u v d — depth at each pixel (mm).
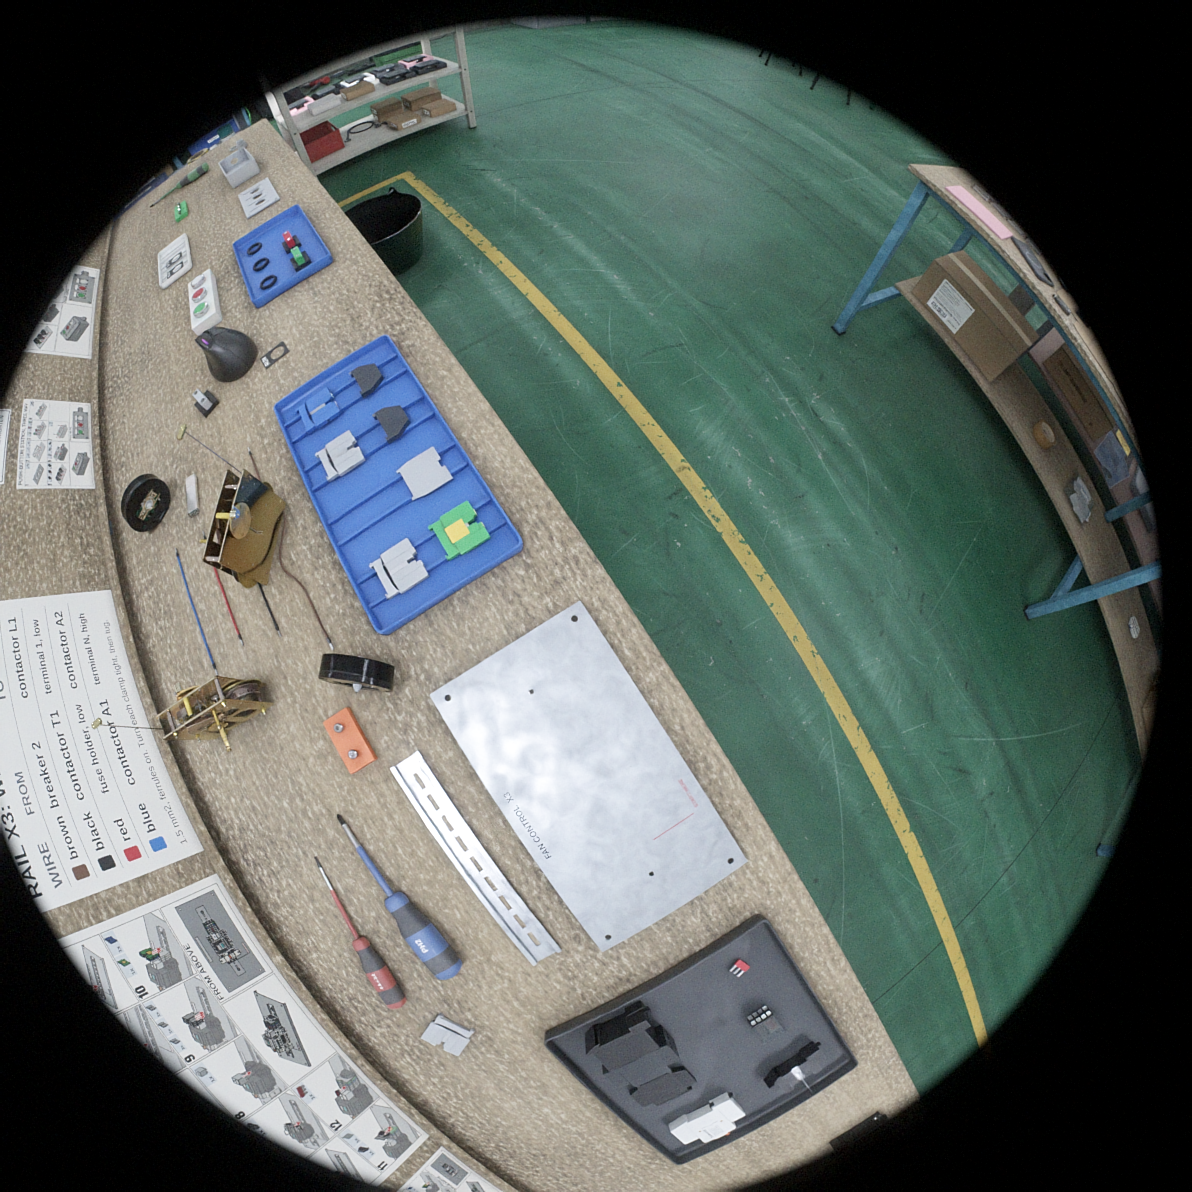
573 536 549
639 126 1789
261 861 488
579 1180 395
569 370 1478
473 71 2002
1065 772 1224
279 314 619
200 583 546
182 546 555
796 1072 405
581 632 517
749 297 1541
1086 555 1191
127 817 402
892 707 1292
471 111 1679
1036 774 1232
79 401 560
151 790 447
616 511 1395
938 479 1418
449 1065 442
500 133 1777
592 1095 432
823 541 1378
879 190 1745
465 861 490
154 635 535
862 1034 434
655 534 1383
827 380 1478
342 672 453
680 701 518
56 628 421
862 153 1834
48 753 348
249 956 423
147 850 401
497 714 504
